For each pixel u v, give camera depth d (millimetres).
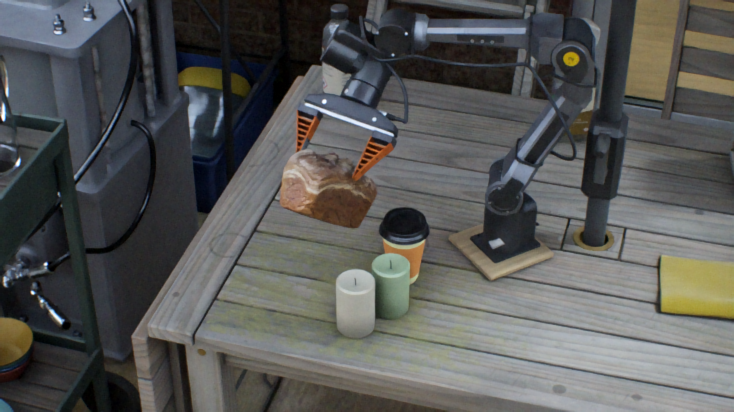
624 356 2015
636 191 2366
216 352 2114
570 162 2440
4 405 2573
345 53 2026
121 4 2693
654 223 2289
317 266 2192
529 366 1997
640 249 2230
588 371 1993
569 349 2028
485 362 2004
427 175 2405
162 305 2109
